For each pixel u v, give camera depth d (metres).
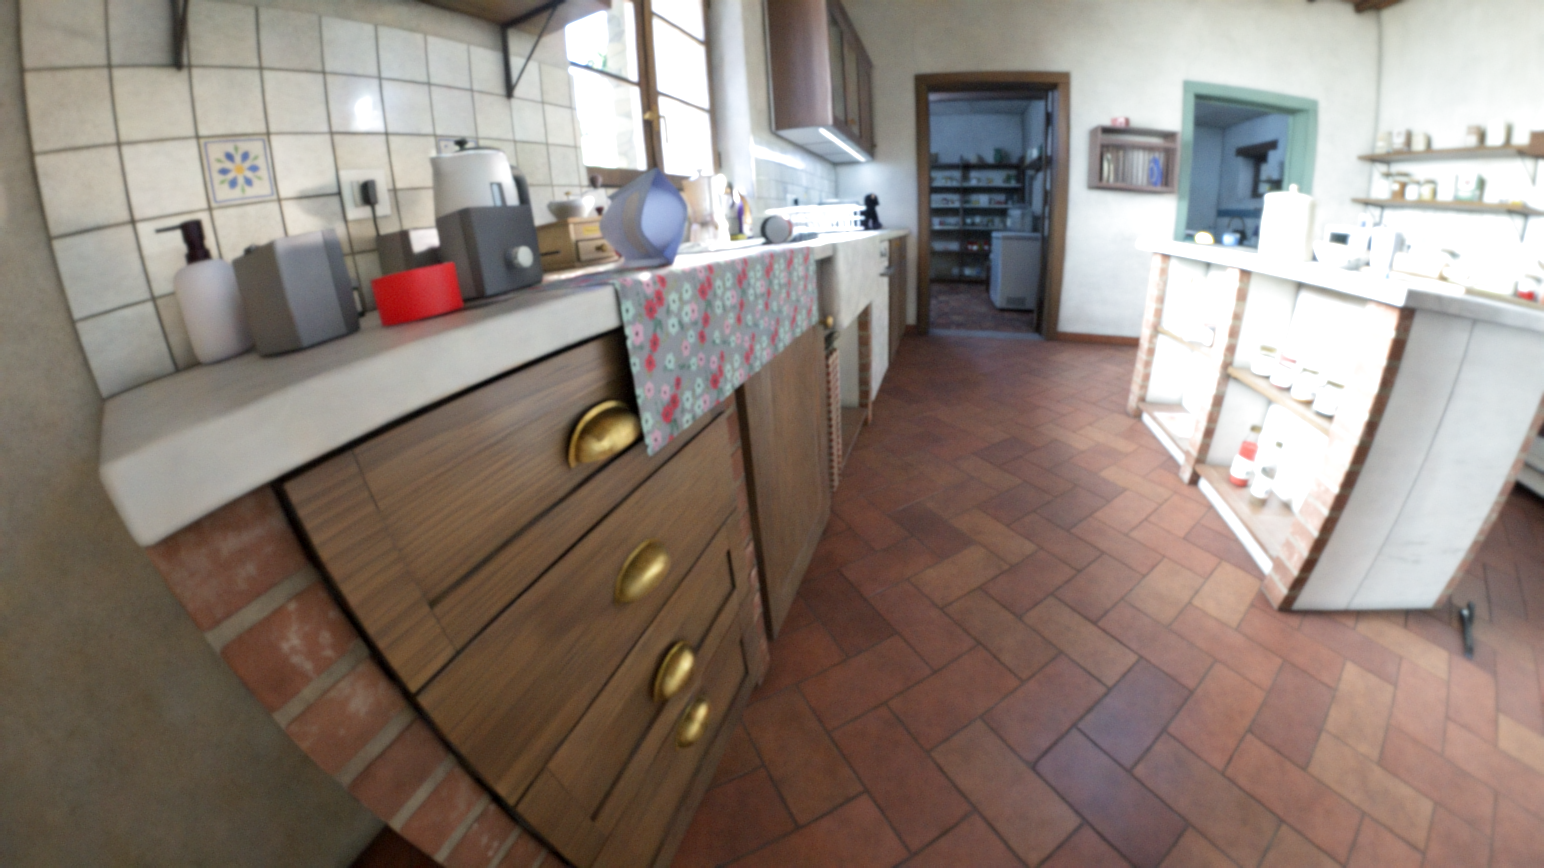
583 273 0.637
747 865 0.609
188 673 0.340
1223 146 5.092
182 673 0.333
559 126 0.965
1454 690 0.512
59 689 0.179
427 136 0.662
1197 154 5.303
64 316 0.216
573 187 1.048
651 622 0.521
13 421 0.167
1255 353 1.264
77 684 0.202
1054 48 2.698
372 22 0.507
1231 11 2.111
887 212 3.603
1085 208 3.105
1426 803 0.368
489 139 0.795
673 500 0.557
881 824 0.664
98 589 0.249
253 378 0.200
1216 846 0.492
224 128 0.351
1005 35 2.769
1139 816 0.584
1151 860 0.510
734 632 0.762
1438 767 0.406
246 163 0.393
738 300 0.646
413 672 0.236
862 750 0.805
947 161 6.614
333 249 0.304
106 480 0.086
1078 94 2.783
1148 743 0.707
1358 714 0.588
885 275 2.068
